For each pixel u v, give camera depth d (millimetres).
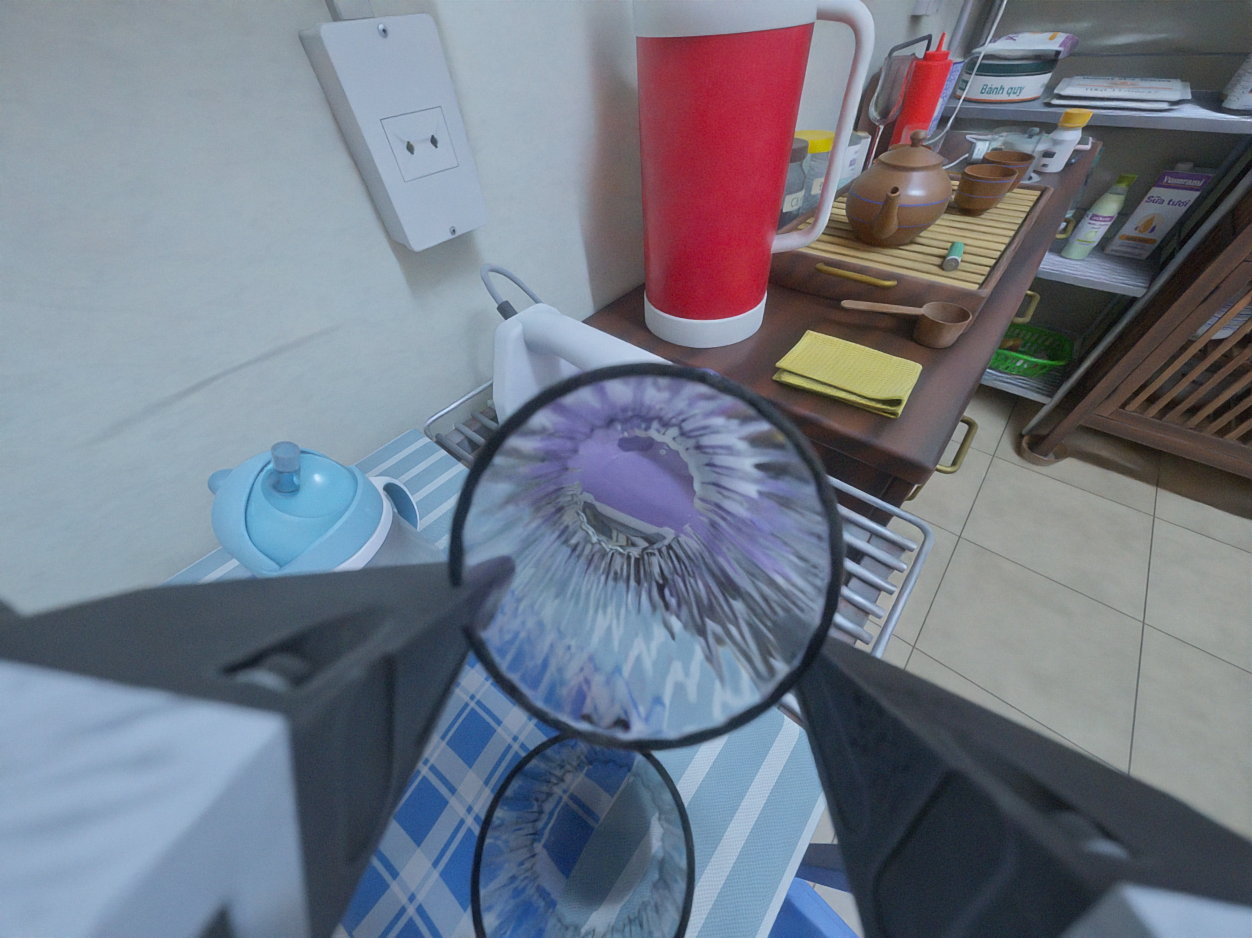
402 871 198
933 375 415
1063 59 1151
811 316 501
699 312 442
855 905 58
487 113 356
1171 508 1226
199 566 322
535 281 469
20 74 198
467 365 452
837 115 827
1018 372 1408
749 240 394
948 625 1051
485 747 230
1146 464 1335
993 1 1137
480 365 465
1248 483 1265
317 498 214
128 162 232
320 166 292
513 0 333
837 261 491
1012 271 541
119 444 279
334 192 304
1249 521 1184
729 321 449
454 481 363
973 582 1119
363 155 292
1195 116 882
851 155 702
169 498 312
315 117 279
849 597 299
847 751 68
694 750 225
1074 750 59
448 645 65
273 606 51
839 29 696
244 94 252
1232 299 1020
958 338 453
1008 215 559
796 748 222
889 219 458
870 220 490
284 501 202
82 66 209
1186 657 970
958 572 1140
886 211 451
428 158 306
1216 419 1171
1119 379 1128
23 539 266
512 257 434
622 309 541
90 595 303
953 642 1024
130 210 239
